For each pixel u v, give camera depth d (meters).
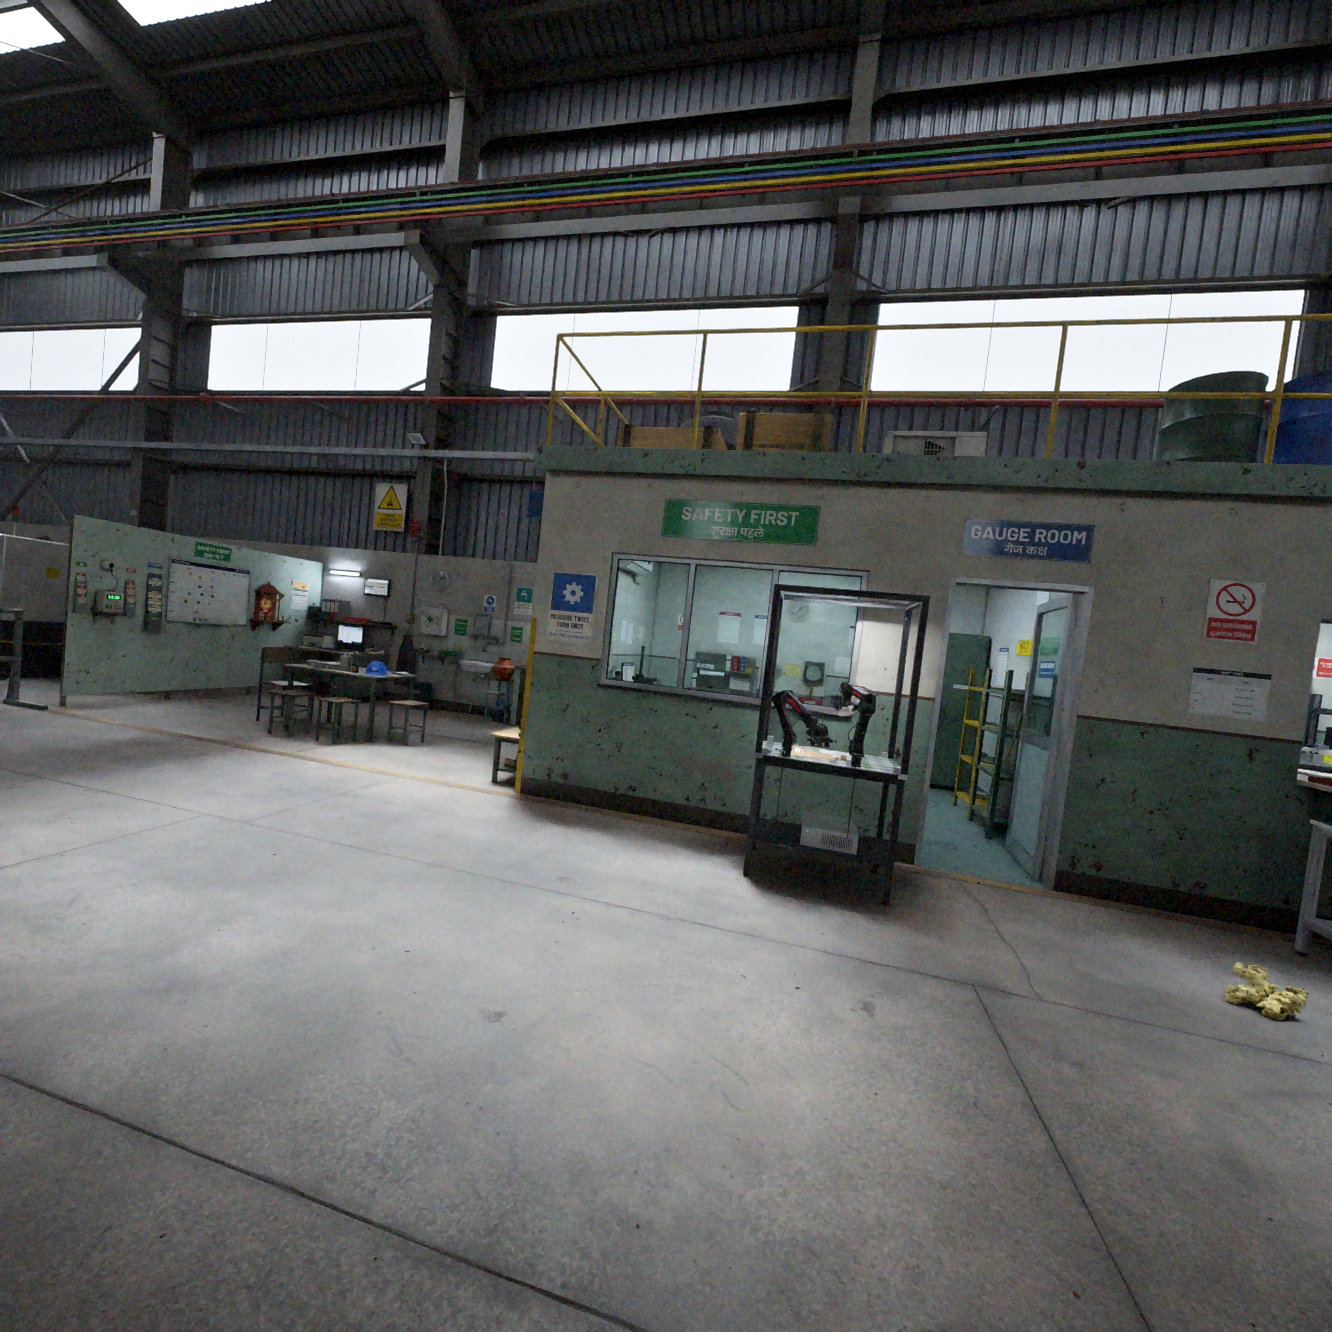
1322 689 6.515
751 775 4.528
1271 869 3.738
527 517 9.365
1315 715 6.387
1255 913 3.762
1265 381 4.156
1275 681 3.719
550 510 4.900
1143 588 3.884
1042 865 4.566
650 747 4.721
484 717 8.568
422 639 9.272
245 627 8.487
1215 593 3.785
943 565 4.177
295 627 9.314
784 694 3.625
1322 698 6.516
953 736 6.992
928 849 4.662
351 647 9.403
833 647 7.770
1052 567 4.011
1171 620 3.849
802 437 4.833
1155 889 3.893
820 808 4.407
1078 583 3.975
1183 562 3.828
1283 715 3.711
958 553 4.152
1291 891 3.715
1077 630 4.049
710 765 4.603
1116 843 3.943
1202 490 3.704
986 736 6.732
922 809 4.236
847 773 3.486
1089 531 3.951
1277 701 3.718
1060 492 3.993
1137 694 3.902
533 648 4.953
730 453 4.419
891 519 4.256
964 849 4.766
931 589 4.198
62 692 6.478
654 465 4.563
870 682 4.307
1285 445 4.167
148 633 7.248
